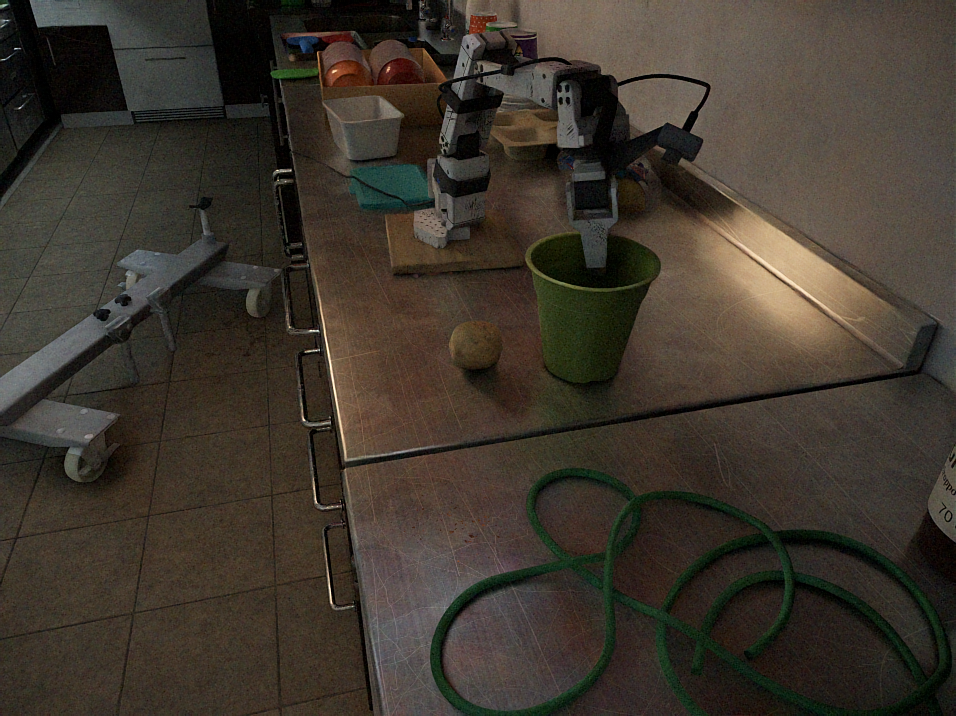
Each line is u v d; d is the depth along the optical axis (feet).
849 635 1.487
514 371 2.276
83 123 15.265
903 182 2.300
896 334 2.311
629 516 1.760
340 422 2.059
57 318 8.689
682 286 2.762
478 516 1.756
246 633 5.090
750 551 1.671
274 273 8.632
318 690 4.737
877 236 2.432
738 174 3.137
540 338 2.441
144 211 11.485
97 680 4.784
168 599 5.324
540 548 1.674
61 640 5.032
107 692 4.714
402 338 2.434
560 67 2.096
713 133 3.278
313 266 2.887
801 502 1.805
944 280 2.201
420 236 2.989
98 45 14.424
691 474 1.887
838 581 1.602
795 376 2.265
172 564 5.595
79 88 14.733
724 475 1.885
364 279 2.790
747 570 1.625
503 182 3.696
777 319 2.559
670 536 1.708
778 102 2.825
